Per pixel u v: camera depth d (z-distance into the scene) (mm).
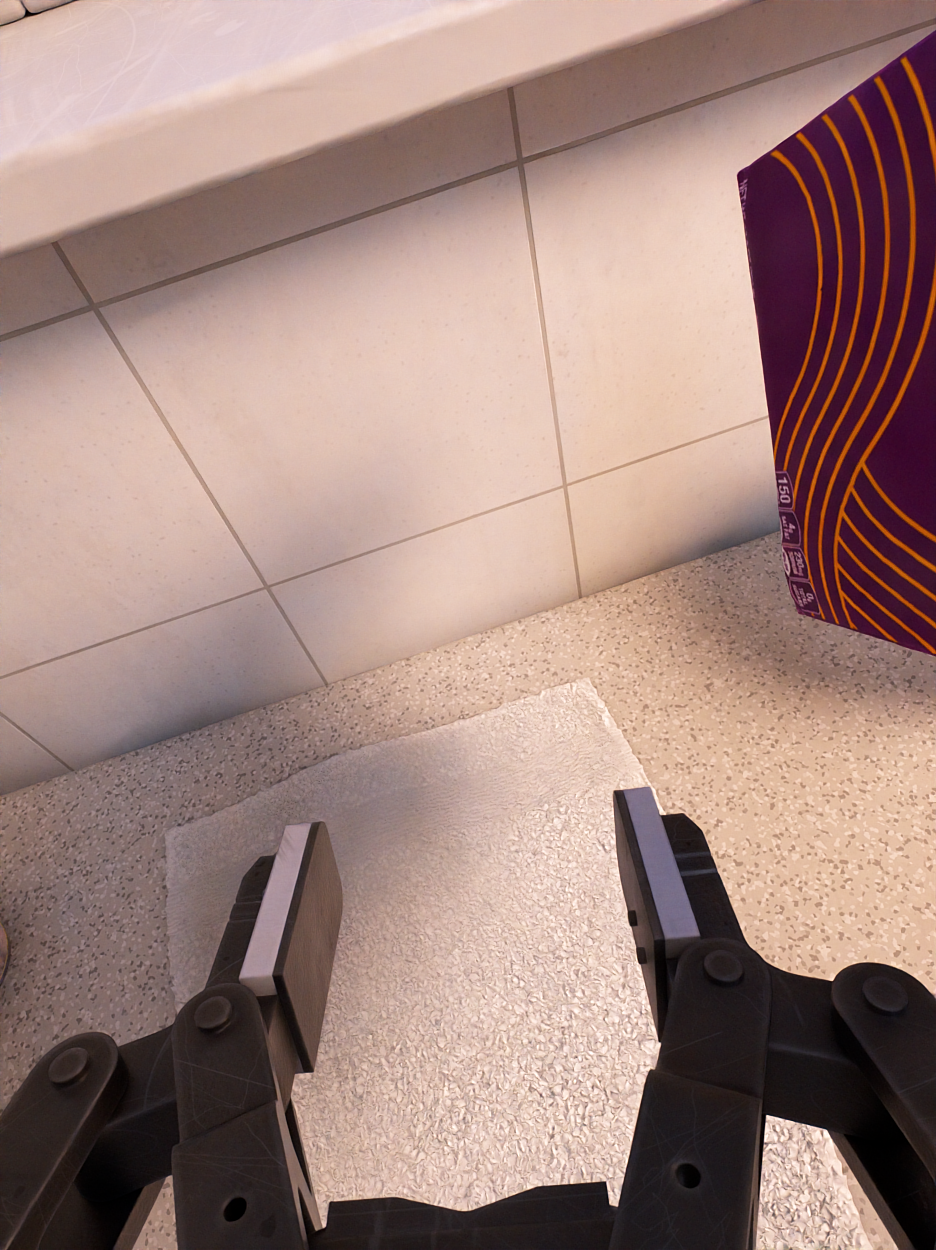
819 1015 107
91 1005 480
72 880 533
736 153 384
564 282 411
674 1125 87
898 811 453
